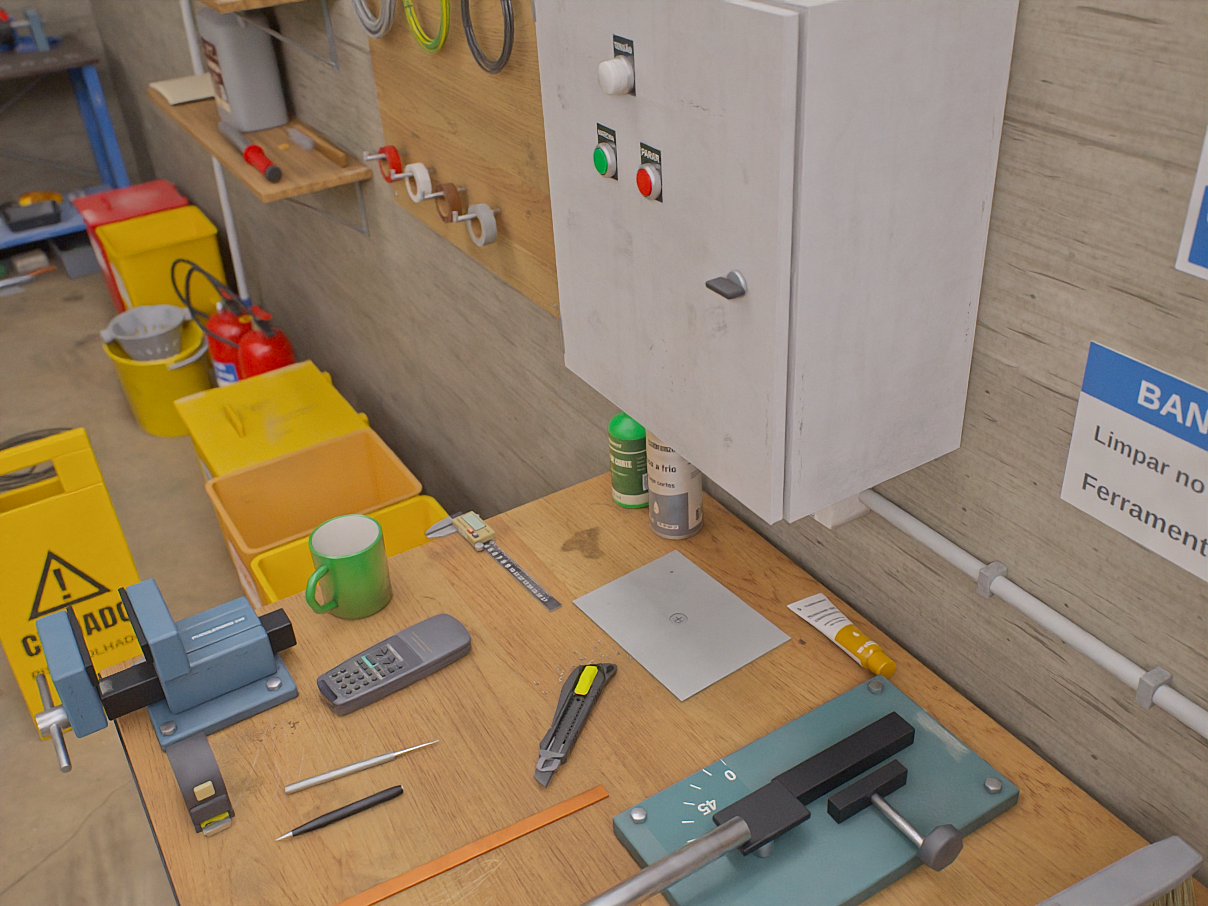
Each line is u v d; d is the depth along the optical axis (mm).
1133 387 882
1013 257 944
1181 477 872
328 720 1178
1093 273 882
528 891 994
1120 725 1014
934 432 1034
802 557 1371
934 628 1196
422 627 1258
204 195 3824
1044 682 1079
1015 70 883
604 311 1112
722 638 1244
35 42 4266
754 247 865
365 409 2927
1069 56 838
